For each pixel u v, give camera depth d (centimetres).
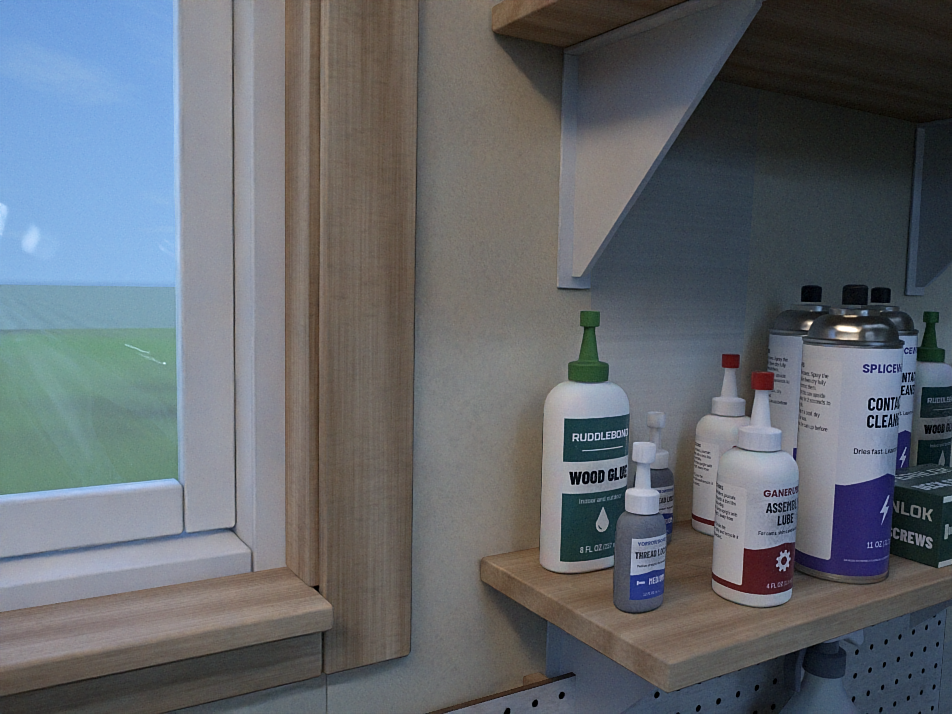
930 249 85.1
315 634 53.7
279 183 56.1
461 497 60.1
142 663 46.0
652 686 56.7
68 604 50.8
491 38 58.0
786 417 69.9
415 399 57.4
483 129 58.3
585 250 61.6
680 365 70.3
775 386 70.8
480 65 57.7
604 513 58.1
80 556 54.9
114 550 56.3
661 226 67.8
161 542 58.3
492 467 61.3
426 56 55.5
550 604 53.6
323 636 54.3
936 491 61.2
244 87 55.9
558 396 57.2
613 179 58.6
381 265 53.8
